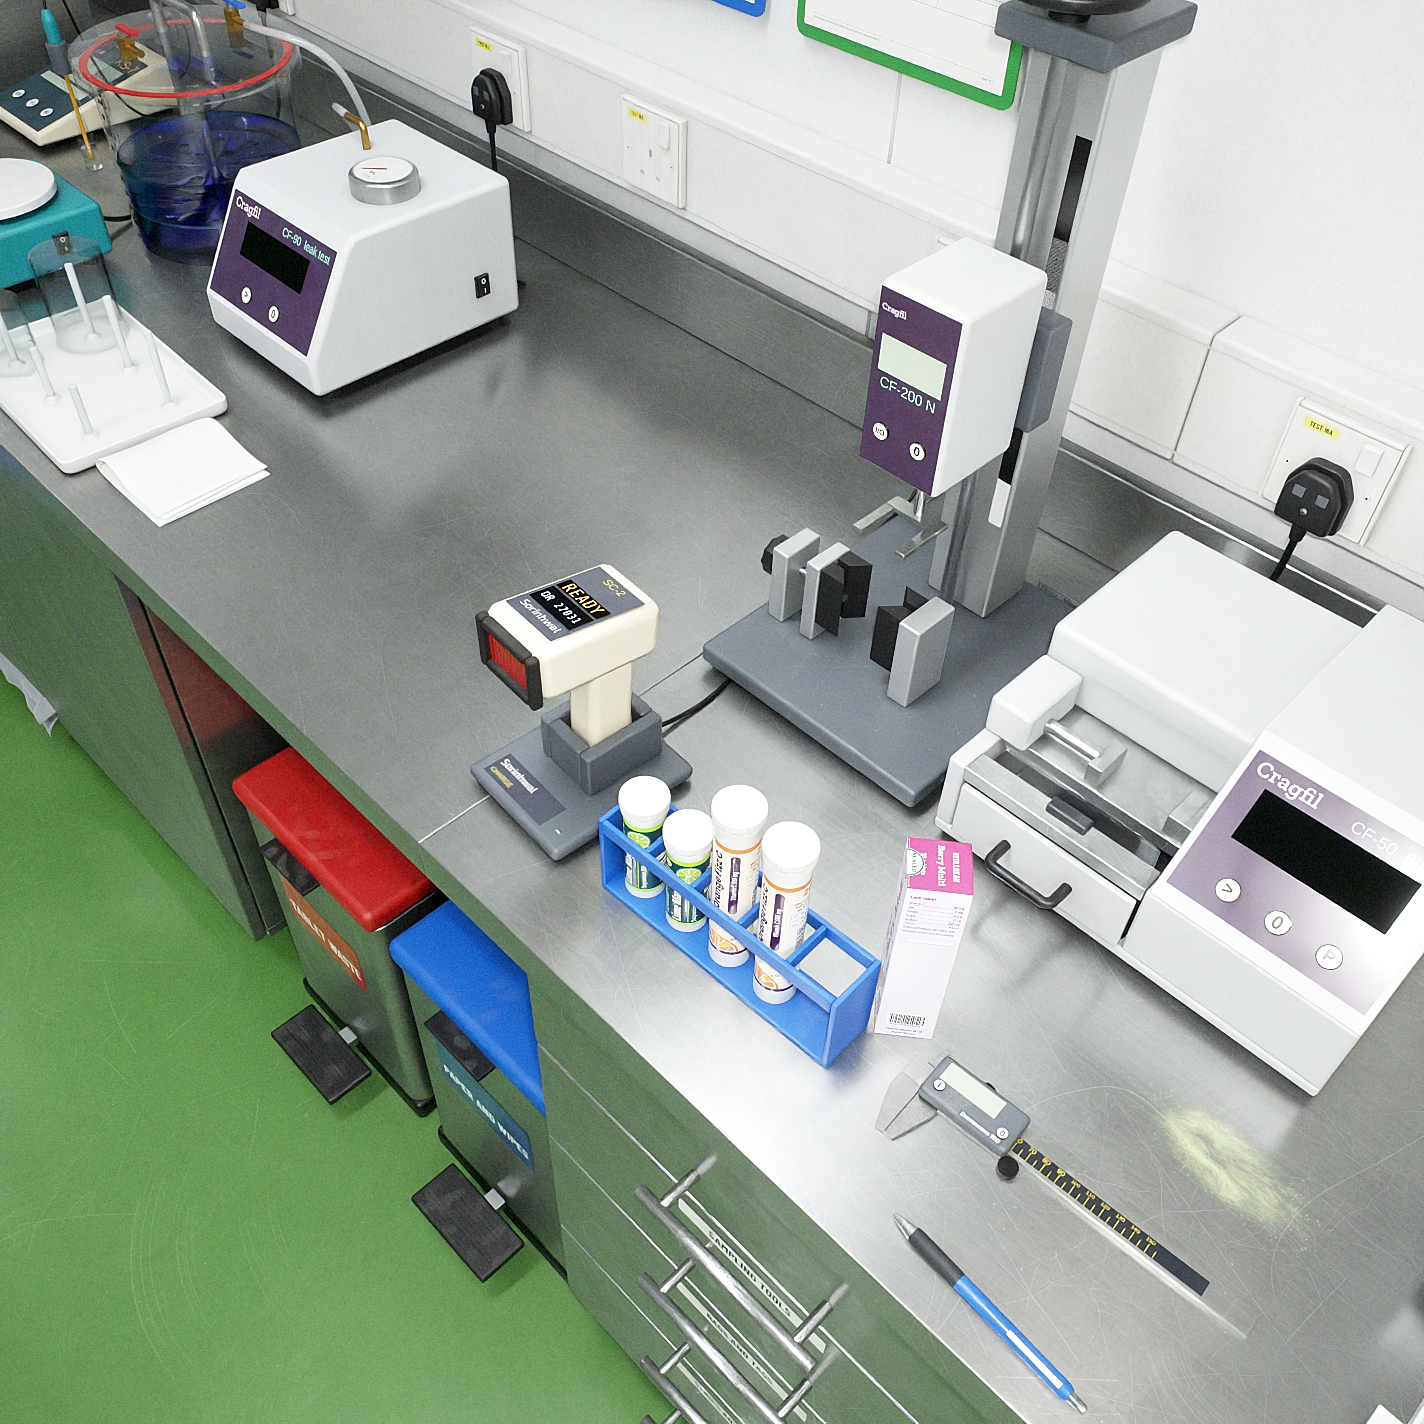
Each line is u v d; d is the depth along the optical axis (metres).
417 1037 1.611
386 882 1.433
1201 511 1.094
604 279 1.495
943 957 0.780
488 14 1.386
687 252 1.377
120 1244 1.610
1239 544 1.070
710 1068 0.830
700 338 1.426
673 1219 0.923
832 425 1.323
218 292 1.359
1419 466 0.915
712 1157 0.909
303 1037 1.733
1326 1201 0.780
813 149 1.177
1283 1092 0.829
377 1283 1.587
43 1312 1.553
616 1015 0.854
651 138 1.286
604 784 0.961
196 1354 1.526
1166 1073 0.835
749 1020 0.854
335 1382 1.509
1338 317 0.950
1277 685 0.875
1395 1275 0.752
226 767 1.571
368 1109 1.741
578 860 0.939
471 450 1.277
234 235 1.336
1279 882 0.794
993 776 0.892
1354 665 0.854
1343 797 0.785
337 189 1.301
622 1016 0.853
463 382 1.358
